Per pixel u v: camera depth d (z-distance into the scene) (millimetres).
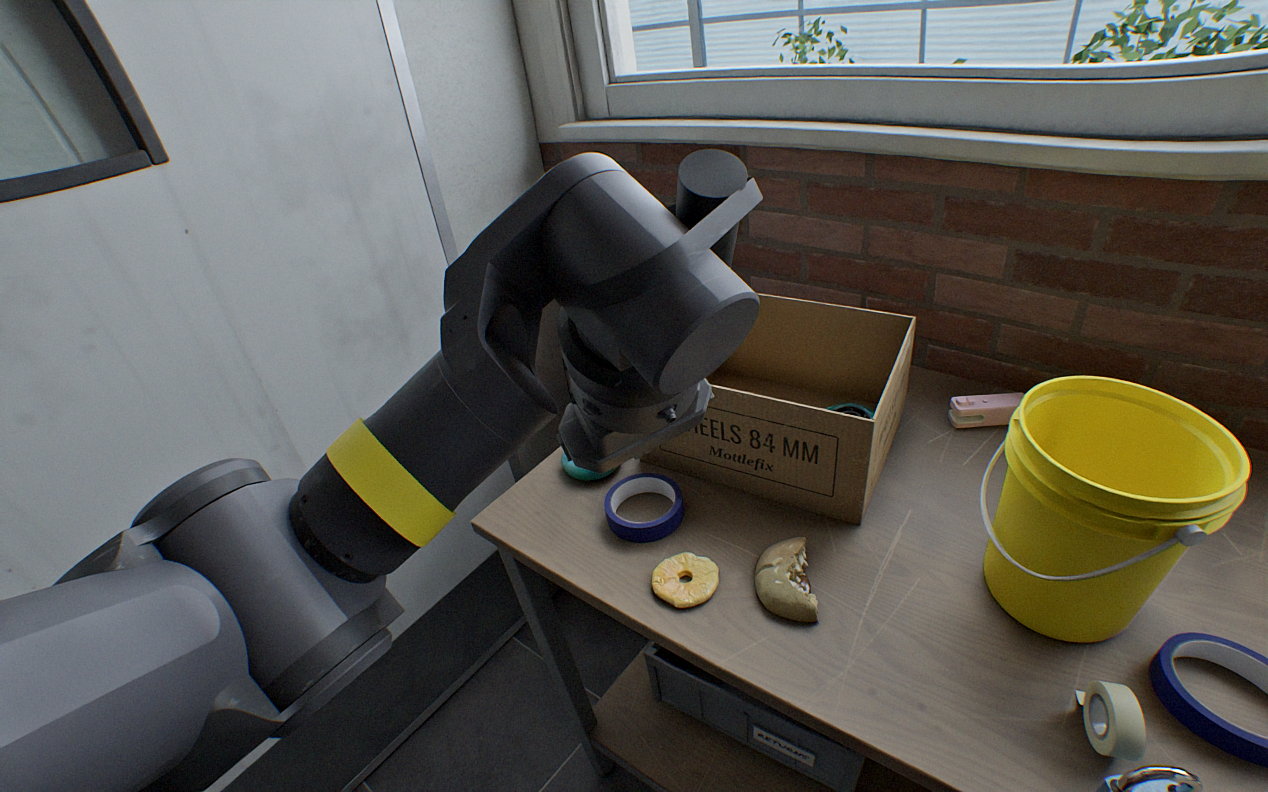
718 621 588
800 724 1013
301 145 818
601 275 272
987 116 739
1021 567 473
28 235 600
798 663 535
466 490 298
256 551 260
